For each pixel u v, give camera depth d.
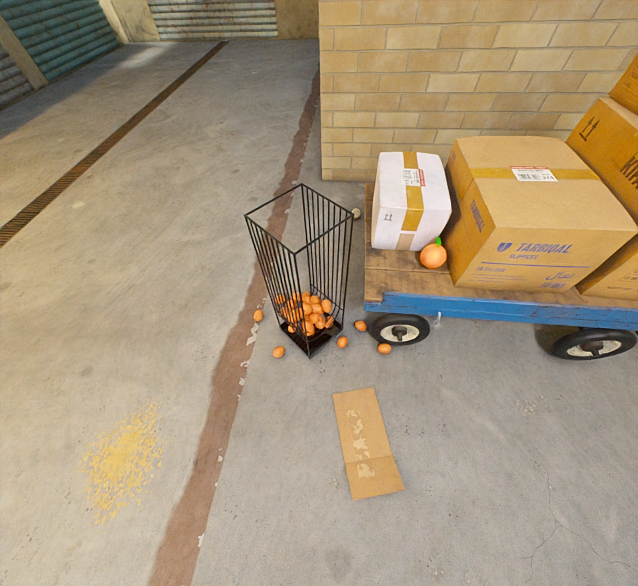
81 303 1.314
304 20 3.946
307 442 0.930
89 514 0.836
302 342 1.151
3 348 1.185
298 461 0.898
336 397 1.011
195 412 1.001
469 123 1.481
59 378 1.096
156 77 3.290
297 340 1.157
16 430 0.986
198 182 1.903
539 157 0.757
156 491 0.864
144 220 1.674
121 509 0.840
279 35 4.112
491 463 0.877
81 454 0.933
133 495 0.859
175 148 2.209
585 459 0.874
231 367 1.098
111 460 0.918
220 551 0.776
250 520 0.814
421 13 1.157
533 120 1.438
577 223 0.595
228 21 4.034
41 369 1.121
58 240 1.592
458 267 0.774
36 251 1.543
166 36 4.256
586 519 0.789
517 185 0.684
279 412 0.990
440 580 0.727
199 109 2.665
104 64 3.693
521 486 0.839
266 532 0.796
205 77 3.226
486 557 0.750
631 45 1.169
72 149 2.262
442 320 1.191
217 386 1.054
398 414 0.972
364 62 1.313
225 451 0.923
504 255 0.670
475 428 0.938
